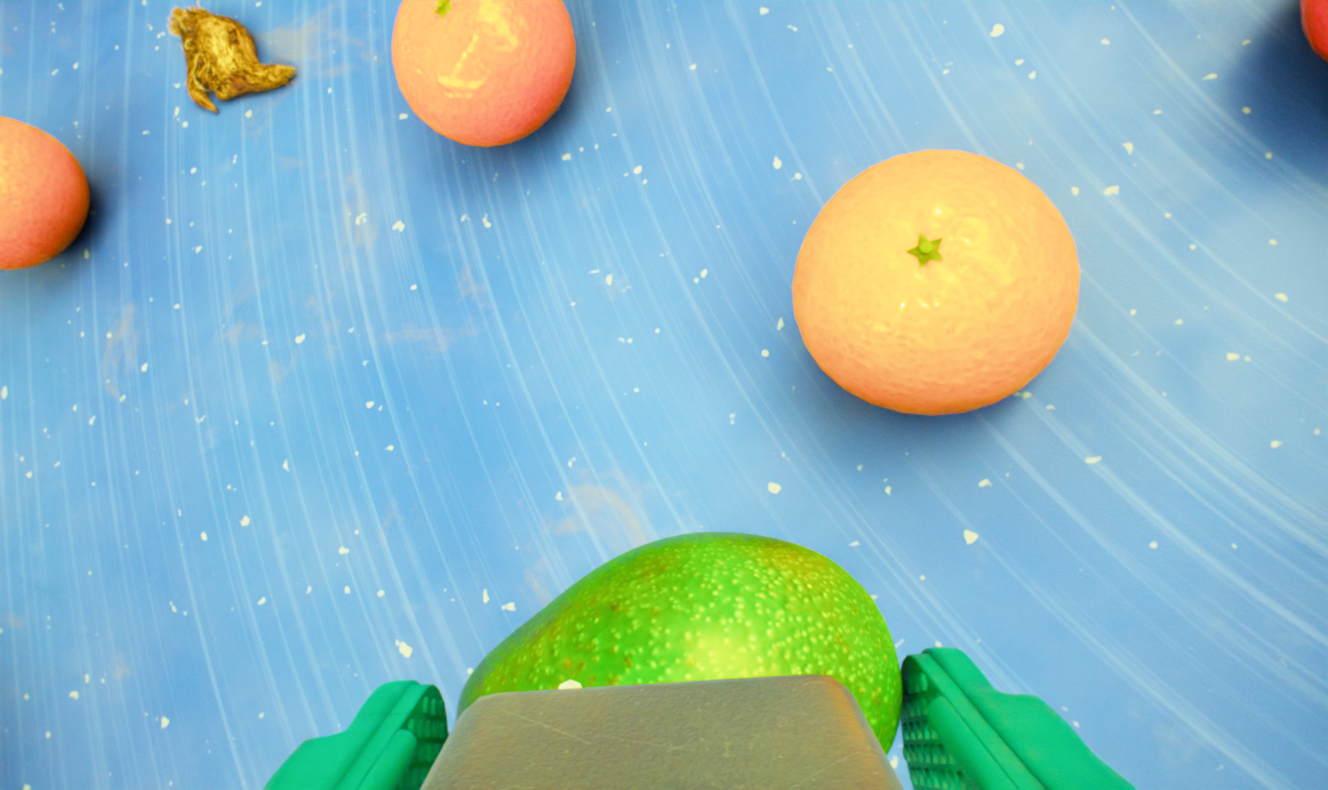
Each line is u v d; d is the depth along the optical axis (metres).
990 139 0.243
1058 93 0.239
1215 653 0.200
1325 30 0.197
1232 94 0.224
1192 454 0.210
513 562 0.268
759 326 0.255
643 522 0.255
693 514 0.251
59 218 0.345
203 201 0.349
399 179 0.315
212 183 0.349
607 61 0.294
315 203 0.327
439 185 0.308
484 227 0.298
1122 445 0.216
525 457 0.274
